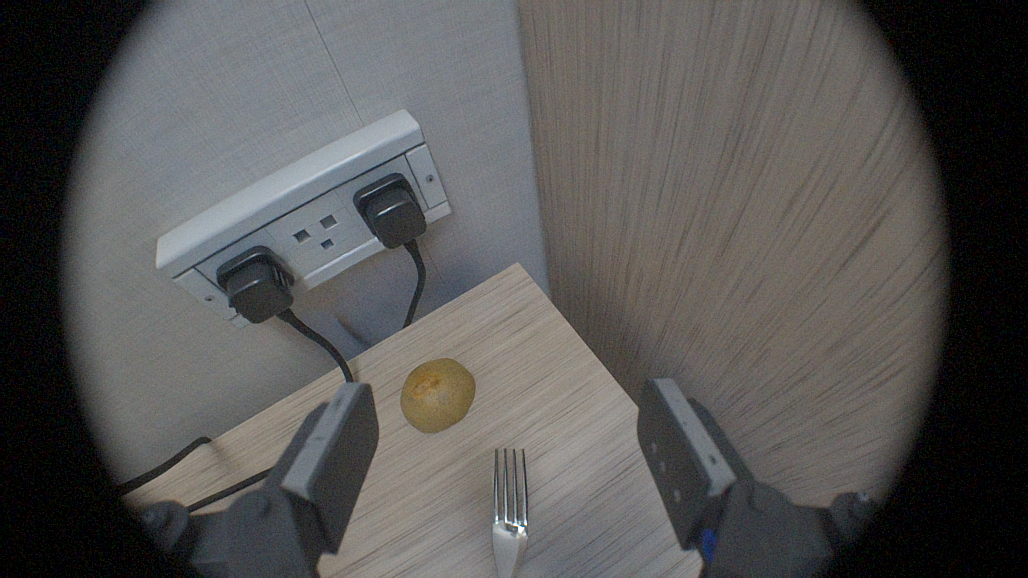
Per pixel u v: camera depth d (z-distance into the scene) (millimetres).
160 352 256
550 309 330
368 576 234
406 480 268
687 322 236
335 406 93
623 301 304
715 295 199
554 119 253
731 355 211
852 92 94
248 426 308
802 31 97
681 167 174
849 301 128
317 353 349
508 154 310
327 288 305
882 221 104
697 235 188
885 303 114
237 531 58
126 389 257
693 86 144
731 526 59
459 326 334
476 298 348
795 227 135
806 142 115
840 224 118
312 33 185
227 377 308
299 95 202
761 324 177
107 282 203
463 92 253
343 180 221
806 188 123
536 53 229
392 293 348
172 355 264
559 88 228
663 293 245
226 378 308
